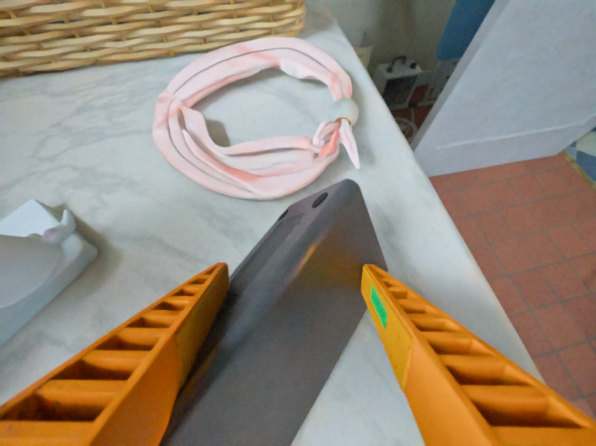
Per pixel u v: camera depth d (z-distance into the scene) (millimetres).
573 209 1231
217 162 179
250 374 88
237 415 88
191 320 84
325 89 241
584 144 1422
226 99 233
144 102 230
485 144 1132
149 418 62
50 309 150
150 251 167
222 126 218
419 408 71
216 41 264
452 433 56
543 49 751
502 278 1075
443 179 1302
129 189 188
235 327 84
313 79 248
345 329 133
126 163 199
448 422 58
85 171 195
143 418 60
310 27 289
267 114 225
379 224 178
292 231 116
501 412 57
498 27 644
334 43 275
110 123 218
